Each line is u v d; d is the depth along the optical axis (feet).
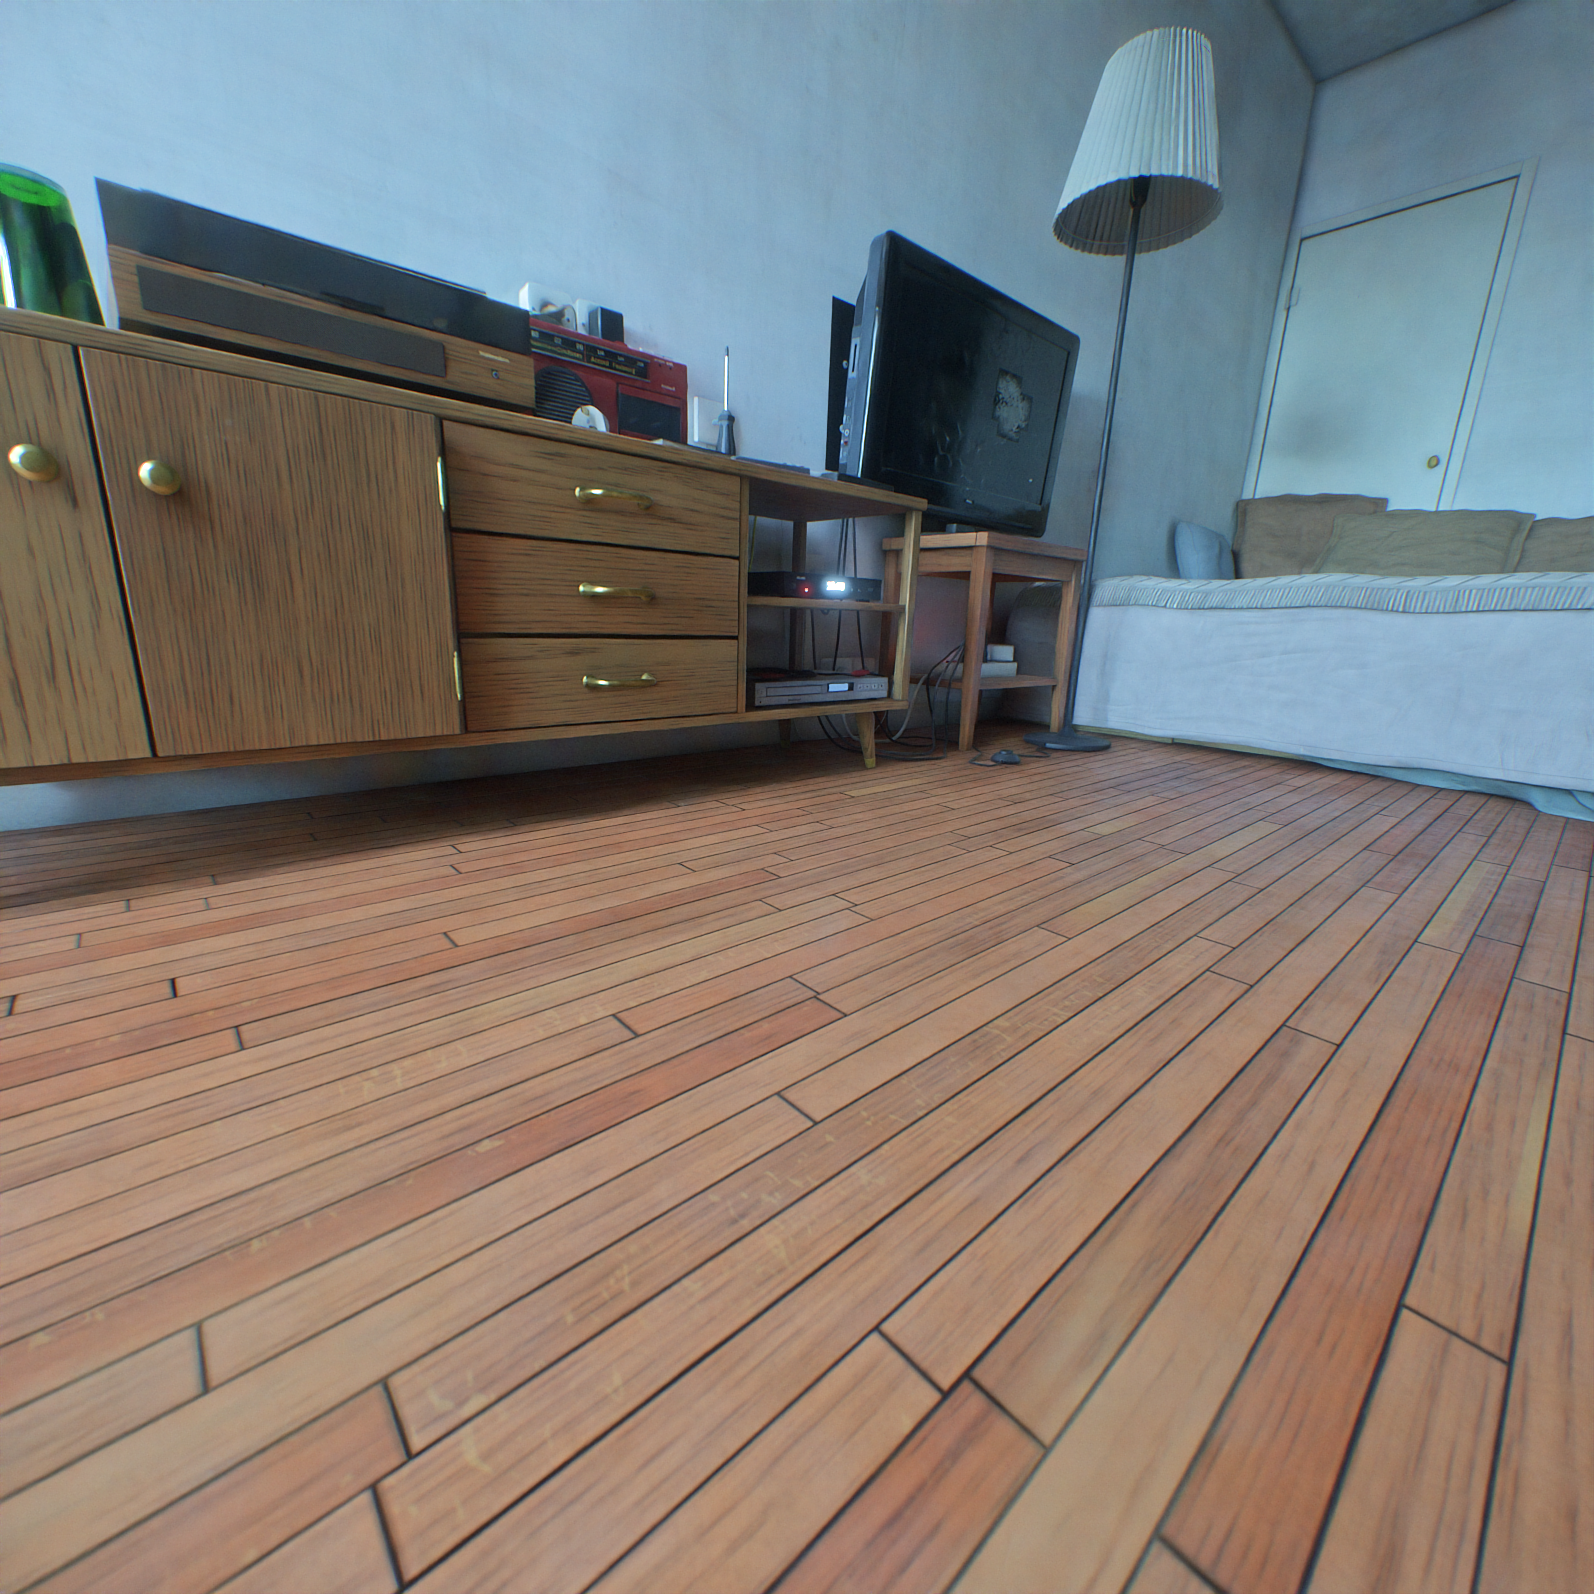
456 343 2.857
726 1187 1.369
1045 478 7.196
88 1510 0.853
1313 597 5.704
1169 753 6.329
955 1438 0.963
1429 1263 1.261
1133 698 6.819
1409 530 9.552
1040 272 7.093
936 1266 1.218
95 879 2.696
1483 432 9.495
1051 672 7.365
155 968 2.079
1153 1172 1.447
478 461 2.981
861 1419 0.981
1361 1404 1.025
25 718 2.246
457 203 3.821
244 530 2.497
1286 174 10.179
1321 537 10.471
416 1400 0.984
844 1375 1.037
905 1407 0.998
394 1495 0.878
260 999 1.940
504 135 3.895
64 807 3.288
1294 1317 1.151
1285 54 9.417
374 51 3.472
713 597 3.877
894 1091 1.665
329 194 3.475
